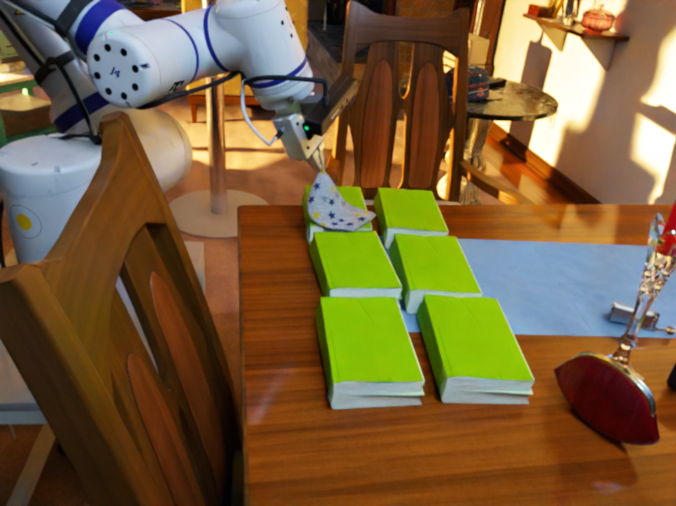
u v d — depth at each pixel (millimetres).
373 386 692
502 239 1118
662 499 622
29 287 365
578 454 669
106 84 761
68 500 1383
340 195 1056
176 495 577
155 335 630
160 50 758
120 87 757
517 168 3556
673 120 2484
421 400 727
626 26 2742
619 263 1068
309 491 601
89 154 858
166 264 749
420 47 1727
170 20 823
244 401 704
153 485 481
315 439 661
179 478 603
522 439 683
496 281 983
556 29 3182
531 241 1118
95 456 423
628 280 1017
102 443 419
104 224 537
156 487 522
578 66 3116
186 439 712
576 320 900
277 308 873
